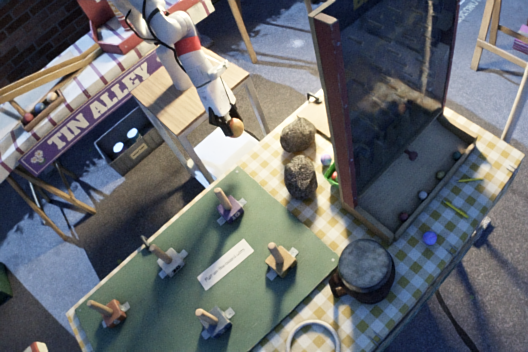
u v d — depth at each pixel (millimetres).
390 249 934
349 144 750
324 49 571
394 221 962
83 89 1710
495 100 1962
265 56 2654
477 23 2346
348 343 831
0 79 2401
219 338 900
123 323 981
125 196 2246
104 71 1750
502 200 1640
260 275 971
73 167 2527
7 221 2412
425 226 942
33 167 1713
